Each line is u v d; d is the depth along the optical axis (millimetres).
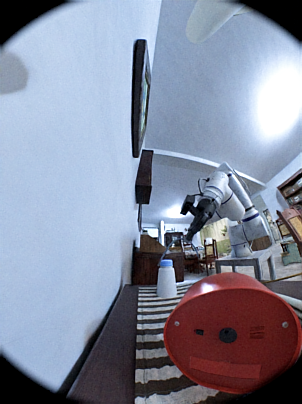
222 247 4683
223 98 524
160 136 1102
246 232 469
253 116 549
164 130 1021
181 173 1717
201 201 304
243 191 526
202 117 800
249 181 1504
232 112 629
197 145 1171
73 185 68
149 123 941
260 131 669
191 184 1991
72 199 68
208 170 1415
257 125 621
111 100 89
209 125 871
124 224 334
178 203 2786
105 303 104
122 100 125
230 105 565
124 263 326
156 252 654
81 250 78
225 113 672
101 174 125
